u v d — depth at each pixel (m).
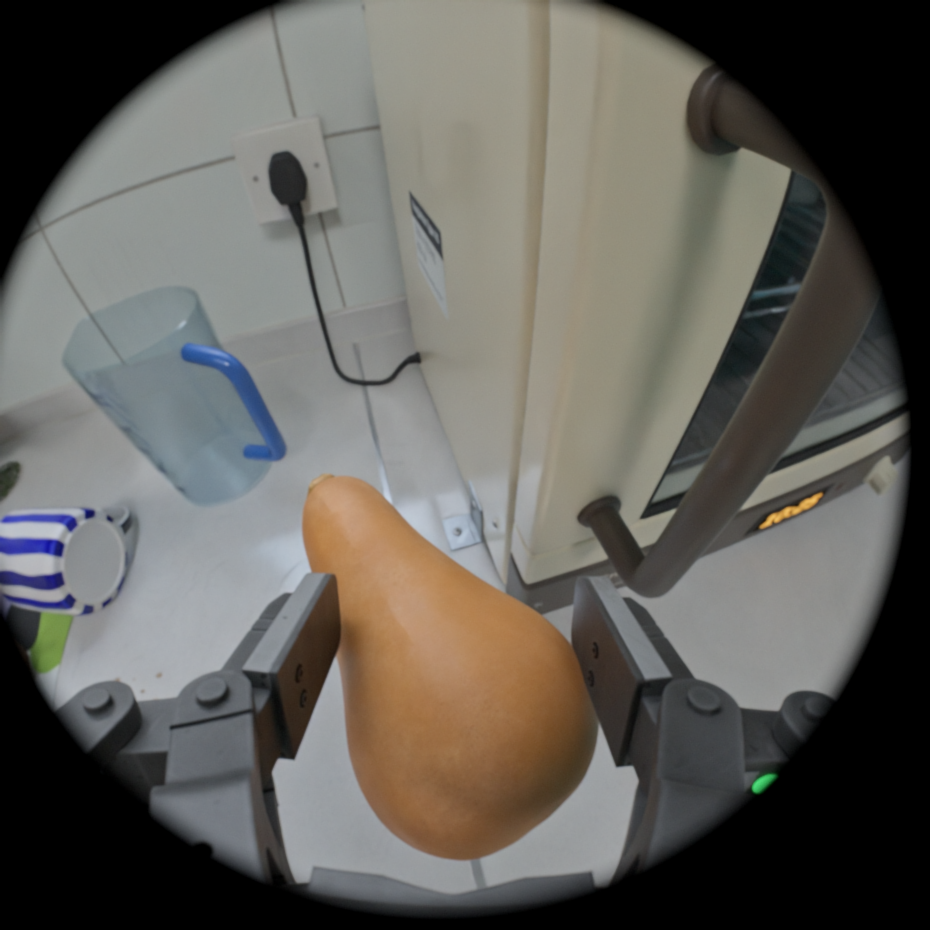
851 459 0.249
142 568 0.347
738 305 0.112
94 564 0.304
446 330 0.265
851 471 0.270
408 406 0.458
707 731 0.051
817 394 0.069
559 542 0.197
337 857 0.206
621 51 0.060
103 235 0.381
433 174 0.194
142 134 0.328
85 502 0.405
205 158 0.364
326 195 0.393
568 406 0.125
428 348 0.367
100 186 0.346
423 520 0.359
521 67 0.087
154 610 0.320
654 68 0.063
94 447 0.462
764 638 0.265
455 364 0.264
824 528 0.313
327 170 0.377
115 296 0.430
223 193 0.393
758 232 0.095
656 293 0.102
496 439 0.208
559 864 0.196
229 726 0.054
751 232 0.094
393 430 0.435
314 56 0.328
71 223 0.359
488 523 0.292
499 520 0.252
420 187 0.230
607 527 0.169
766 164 0.081
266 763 0.063
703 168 0.079
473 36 0.105
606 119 0.069
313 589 0.092
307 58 0.327
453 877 0.196
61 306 0.414
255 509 0.382
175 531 0.372
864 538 0.300
